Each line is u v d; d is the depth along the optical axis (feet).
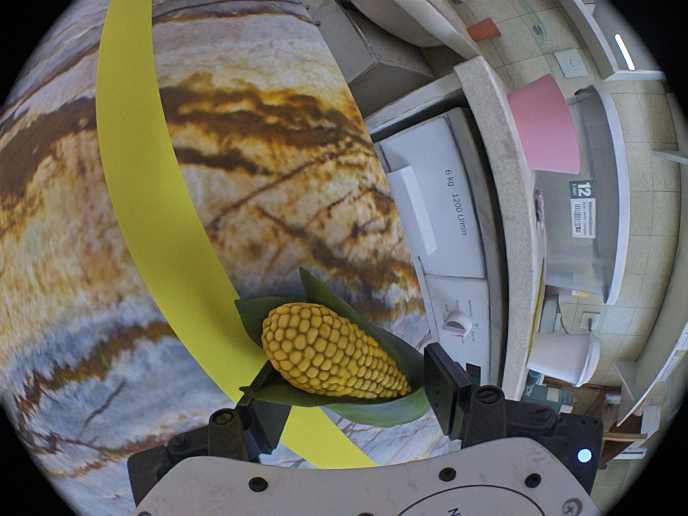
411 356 0.344
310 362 0.246
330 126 0.439
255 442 0.196
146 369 0.235
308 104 0.404
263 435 0.218
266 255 0.369
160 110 0.234
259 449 0.198
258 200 0.357
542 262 0.863
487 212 0.688
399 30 0.975
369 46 1.251
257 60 0.325
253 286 0.355
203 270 0.305
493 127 0.446
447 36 0.890
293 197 0.396
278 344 0.248
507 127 0.415
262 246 0.364
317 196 0.426
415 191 0.850
